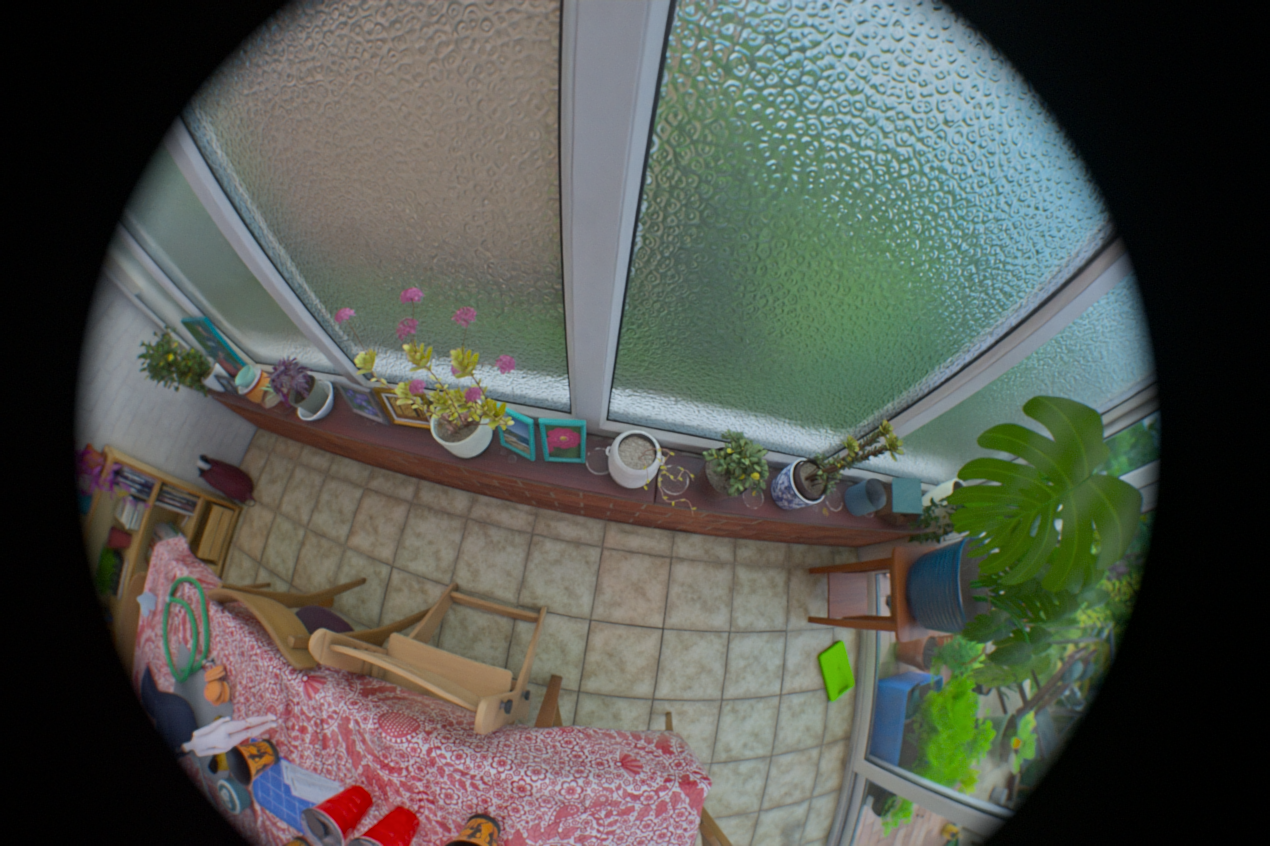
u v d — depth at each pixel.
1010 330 0.264
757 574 1.305
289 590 0.953
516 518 1.315
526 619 1.085
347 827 0.171
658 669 1.084
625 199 0.293
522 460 0.809
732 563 1.324
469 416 0.732
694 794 0.369
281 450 1.258
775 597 1.258
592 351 0.551
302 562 1.032
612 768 0.428
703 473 0.766
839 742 0.901
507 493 1.182
